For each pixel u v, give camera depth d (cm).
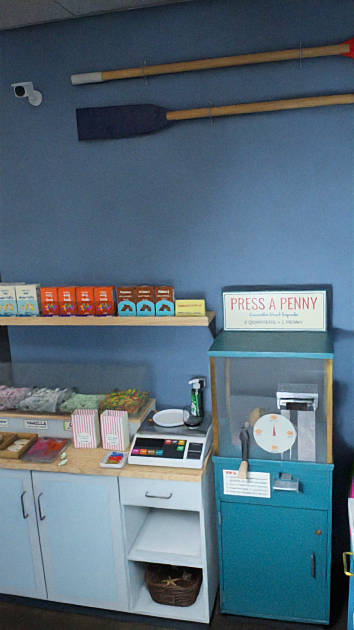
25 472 248.8
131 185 261.6
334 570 280.3
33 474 247.9
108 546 246.7
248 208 250.7
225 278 260.7
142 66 242.7
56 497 247.6
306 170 241.1
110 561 248.4
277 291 244.7
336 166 237.8
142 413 264.4
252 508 236.7
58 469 242.6
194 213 257.3
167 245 264.0
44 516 251.2
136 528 260.9
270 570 241.5
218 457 234.4
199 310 249.9
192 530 262.7
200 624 251.8
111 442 253.5
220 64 235.2
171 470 232.3
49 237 278.1
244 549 242.2
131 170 260.0
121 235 268.5
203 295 265.3
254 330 251.3
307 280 251.6
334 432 265.0
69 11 241.7
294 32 229.8
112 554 247.2
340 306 250.7
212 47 239.0
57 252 278.9
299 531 233.8
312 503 229.4
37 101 262.3
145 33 244.4
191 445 237.0
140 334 278.1
